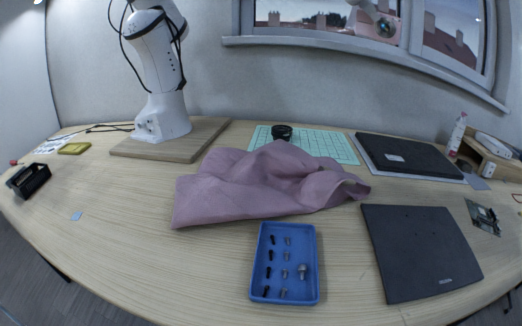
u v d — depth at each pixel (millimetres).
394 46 600
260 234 289
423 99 591
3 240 790
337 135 636
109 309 758
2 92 347
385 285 212
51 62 624
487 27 341
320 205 350
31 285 641
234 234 307
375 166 475
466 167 467
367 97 641
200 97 726
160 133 545
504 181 421
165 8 405
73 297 734
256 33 670
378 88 613
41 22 424
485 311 517
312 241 288
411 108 624
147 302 200
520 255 157
